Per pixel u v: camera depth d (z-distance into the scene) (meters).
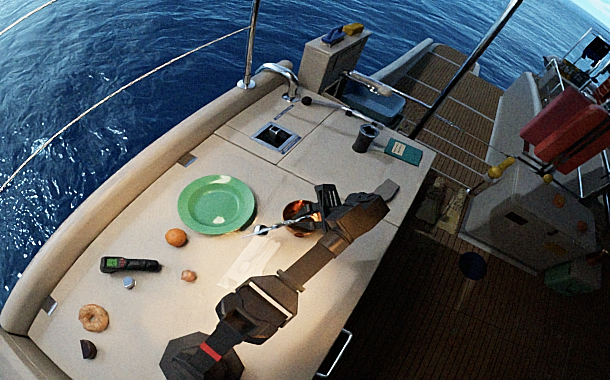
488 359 1.751
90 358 0.488
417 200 2.348
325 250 0.512
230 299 0.405
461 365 1.683
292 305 0.449
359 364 1.538
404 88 4.525
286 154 1.055
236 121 1.071
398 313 1.787
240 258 0.801
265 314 0.424
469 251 2.216
